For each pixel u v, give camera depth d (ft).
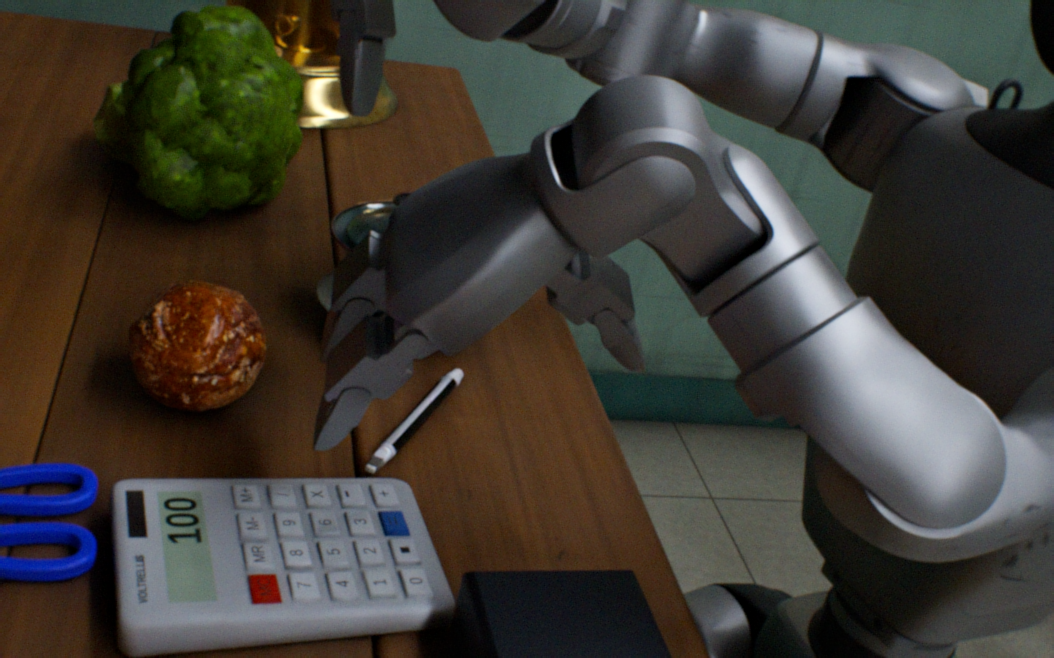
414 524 1.903
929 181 2.200
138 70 2.642
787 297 1.605
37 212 2.704
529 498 2.087
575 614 1.658
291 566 1.742
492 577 1.695
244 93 2.648
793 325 1.602
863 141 2.418
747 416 8.315
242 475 2.002
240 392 2.097
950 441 1.574
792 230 1.630
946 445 1.571
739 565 6.961
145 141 2.623
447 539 1.949
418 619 1.734
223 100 2.621
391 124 3.624
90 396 2.122
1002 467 1.599
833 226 7.677
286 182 3.103
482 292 1.631
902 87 2.343
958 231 2.107
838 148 2.474
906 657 2.495
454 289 1.627
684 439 8.063
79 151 3.040
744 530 7.273
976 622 2.297
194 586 1.666
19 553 1.749
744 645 2.947
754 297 1.615
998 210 2.056
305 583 1.712
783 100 2.390
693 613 2.992
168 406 2.138
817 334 1.585
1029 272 1.980
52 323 2.308
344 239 2.421
